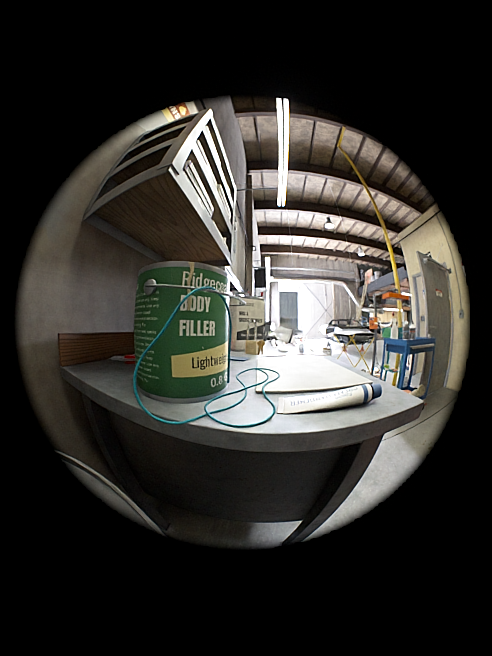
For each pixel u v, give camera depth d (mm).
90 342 320
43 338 177
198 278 223
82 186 179
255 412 196
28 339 125
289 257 12651
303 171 3610
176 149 195
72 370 219
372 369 2140
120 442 285
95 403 254
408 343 1007
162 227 455
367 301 10231
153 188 265
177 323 210
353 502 334
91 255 322
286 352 726
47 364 181
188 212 395
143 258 585
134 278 548
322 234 8095
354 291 11794
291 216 7282
